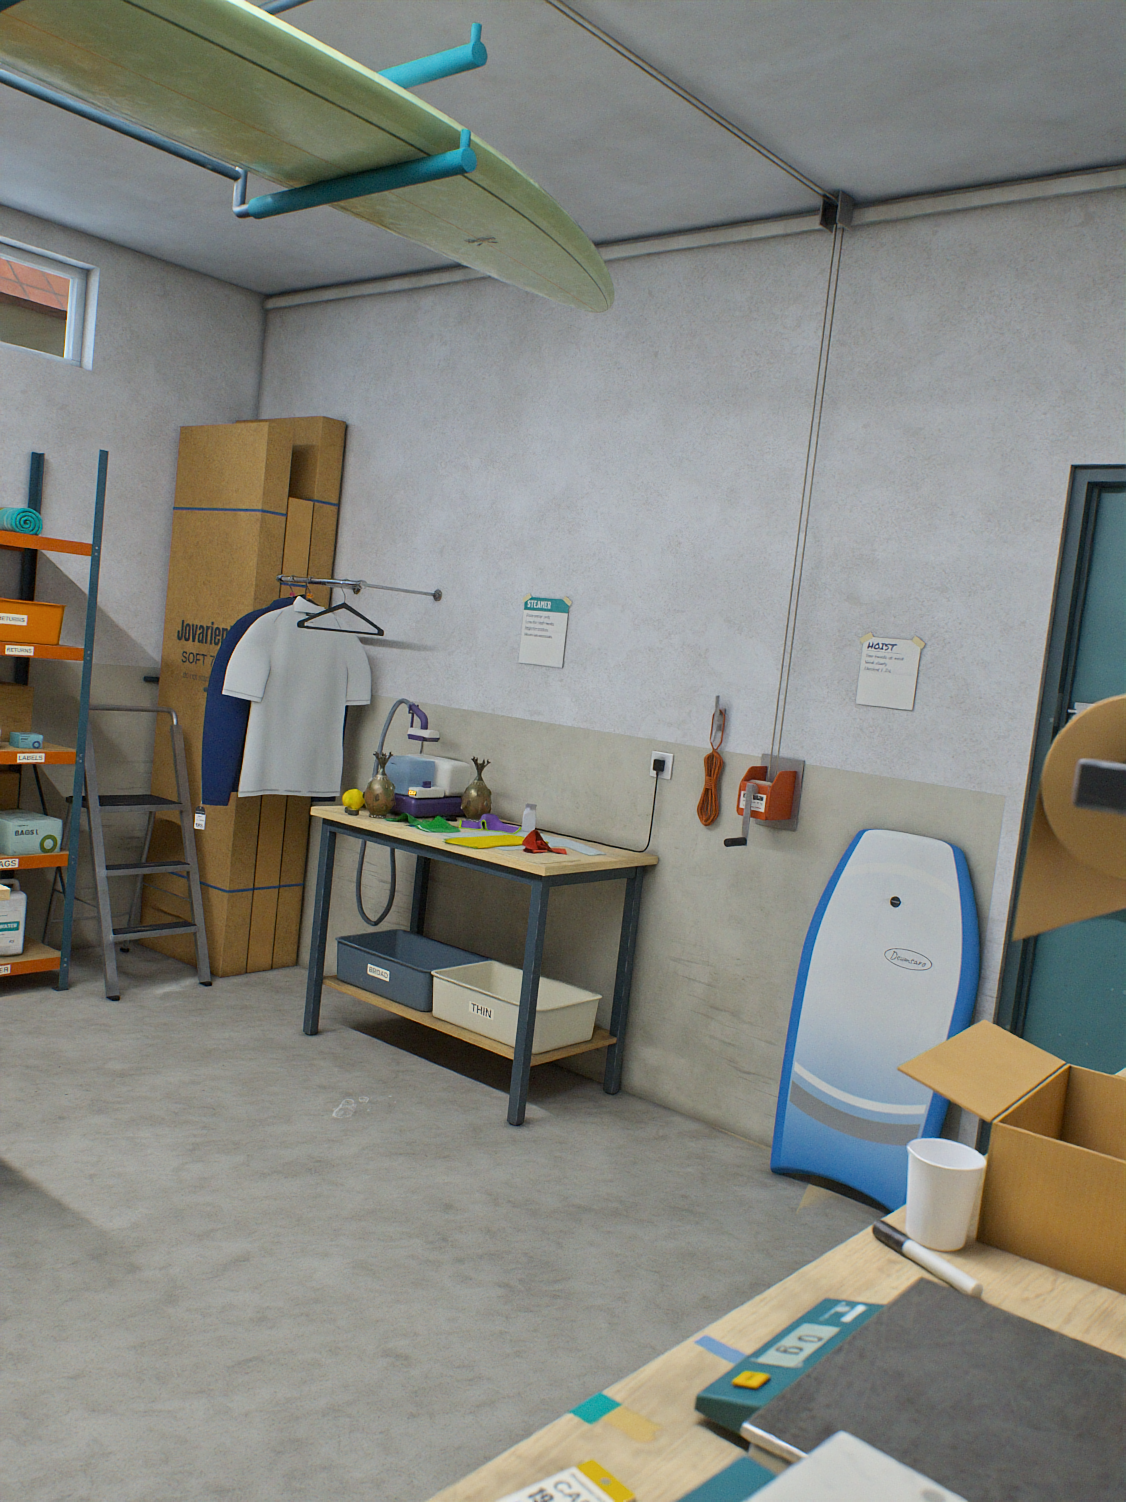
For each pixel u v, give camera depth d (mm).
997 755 3474
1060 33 2659
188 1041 4315
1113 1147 1523
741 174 3613
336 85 2007
